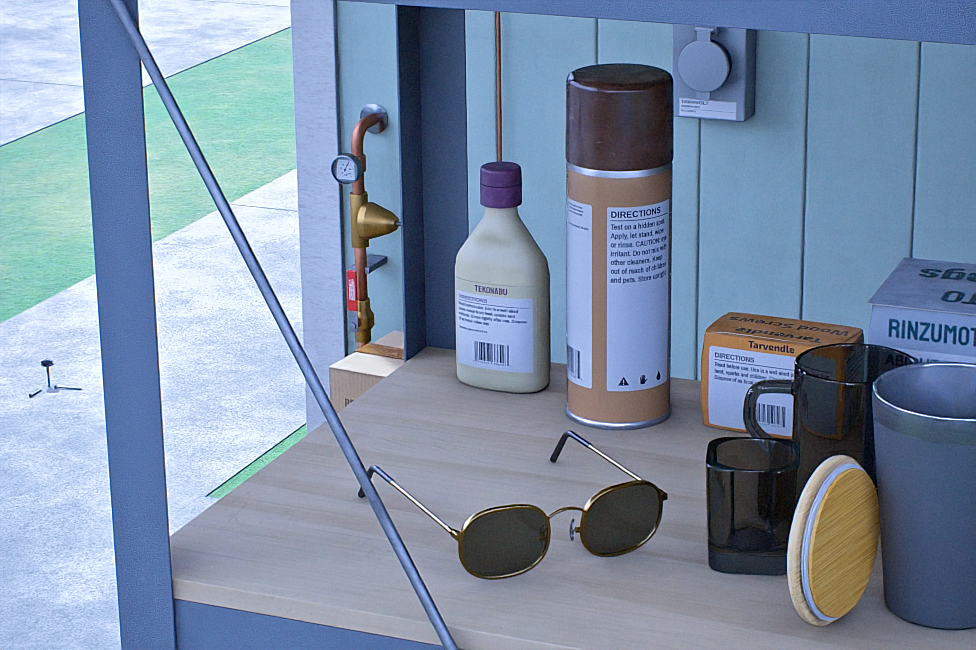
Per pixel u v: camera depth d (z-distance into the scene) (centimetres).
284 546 132.0
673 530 133.4
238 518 135.8
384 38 433.2
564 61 420.9
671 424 149.0
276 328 578.3
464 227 160.0
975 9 102.4
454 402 153.1
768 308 419.8
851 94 402.4
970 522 118.2
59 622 425.2
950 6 102.8
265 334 574.2
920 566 119.9
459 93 157.2
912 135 400.4
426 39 157.0
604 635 121.0
